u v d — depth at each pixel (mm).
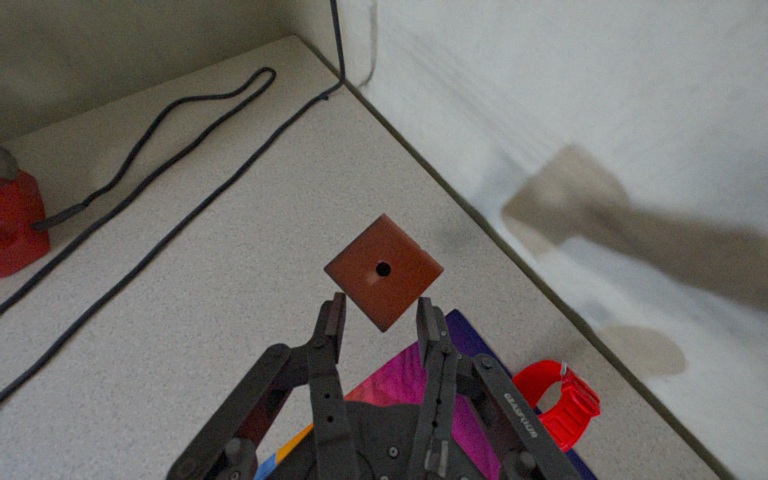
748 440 224
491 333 288
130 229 319
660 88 157
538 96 214
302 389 262
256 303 292
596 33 167
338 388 112
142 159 359
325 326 153
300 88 421
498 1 201
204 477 89
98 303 280
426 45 277
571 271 280
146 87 506
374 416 109
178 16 460
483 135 279
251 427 110
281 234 324
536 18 188
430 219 340
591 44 171
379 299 141
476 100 263
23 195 305
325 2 380
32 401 250
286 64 442
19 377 251
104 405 251
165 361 267
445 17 243
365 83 408
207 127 376
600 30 164
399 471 94
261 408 114
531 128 233
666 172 175
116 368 263
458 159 330
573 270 278
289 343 277
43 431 241
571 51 182
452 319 292
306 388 262
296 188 350
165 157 361
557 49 187
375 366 272
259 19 531
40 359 258
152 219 325
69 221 320
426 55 284
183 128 382
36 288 289
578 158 215
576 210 240
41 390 253
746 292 174
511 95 232
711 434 249
